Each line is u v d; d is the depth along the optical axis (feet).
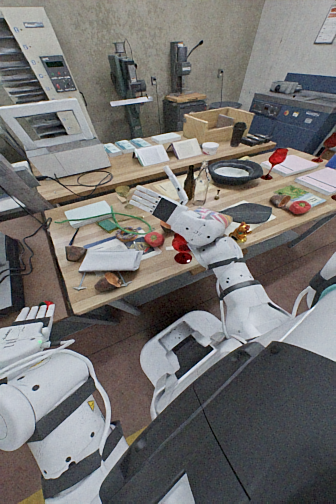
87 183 3.682
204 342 2.442
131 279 2.170
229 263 1.290
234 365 0.322
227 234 2.600
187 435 0.228
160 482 0.190
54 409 0.699
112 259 2.156
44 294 2.081
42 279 2.215
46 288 2.131
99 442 0.721
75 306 1.973
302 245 5.842
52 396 0.714
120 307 3.093
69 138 3.831
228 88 10.263
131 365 3.855
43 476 0.672
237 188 3.370
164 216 1.607
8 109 2.871
